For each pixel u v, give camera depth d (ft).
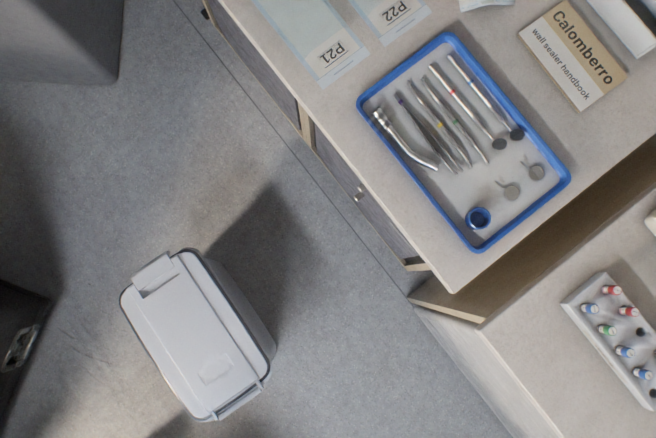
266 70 4.684
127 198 5.787
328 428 5.560
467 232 2.806
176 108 5.892
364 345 5.648
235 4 2.933
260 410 5.573
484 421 5.579
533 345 2.759
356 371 5.621
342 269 5.728
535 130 2.875
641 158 3.733
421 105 2.874
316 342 5.648
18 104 5.883
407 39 2.921
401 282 5.718
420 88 2.883
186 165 5.829
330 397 5.592
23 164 5.816
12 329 4.817
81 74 5.554
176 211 5.777
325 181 5.823
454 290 2.785
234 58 5.956
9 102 5.885
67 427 5.541
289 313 5.676
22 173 5.806
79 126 5.864
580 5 2.948
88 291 5.683
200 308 4.376
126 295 4.416
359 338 5.655
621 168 3.900
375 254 5.747
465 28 2.930
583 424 2.721
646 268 2.804
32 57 5.149
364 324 5.671
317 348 5.642
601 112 2.888
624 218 2.830
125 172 5.816
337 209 5.791
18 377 5.266
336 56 2.899
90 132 5.858
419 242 2.808
